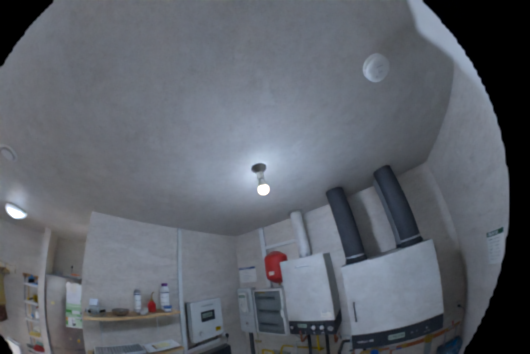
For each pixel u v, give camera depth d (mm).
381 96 462
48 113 330
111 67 308
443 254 685
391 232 1097
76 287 1449
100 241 1103
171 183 933
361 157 868
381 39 252
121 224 1304
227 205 1327
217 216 1540
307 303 1182
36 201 805
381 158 884
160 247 1526
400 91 415
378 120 585
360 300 825
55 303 1114
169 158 734
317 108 550
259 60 381
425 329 419
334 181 1138
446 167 631
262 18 267
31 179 580
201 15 248
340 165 940
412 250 678
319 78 431
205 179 942
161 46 303
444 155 613
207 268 1857
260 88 470
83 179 737
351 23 239
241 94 487
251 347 1659
